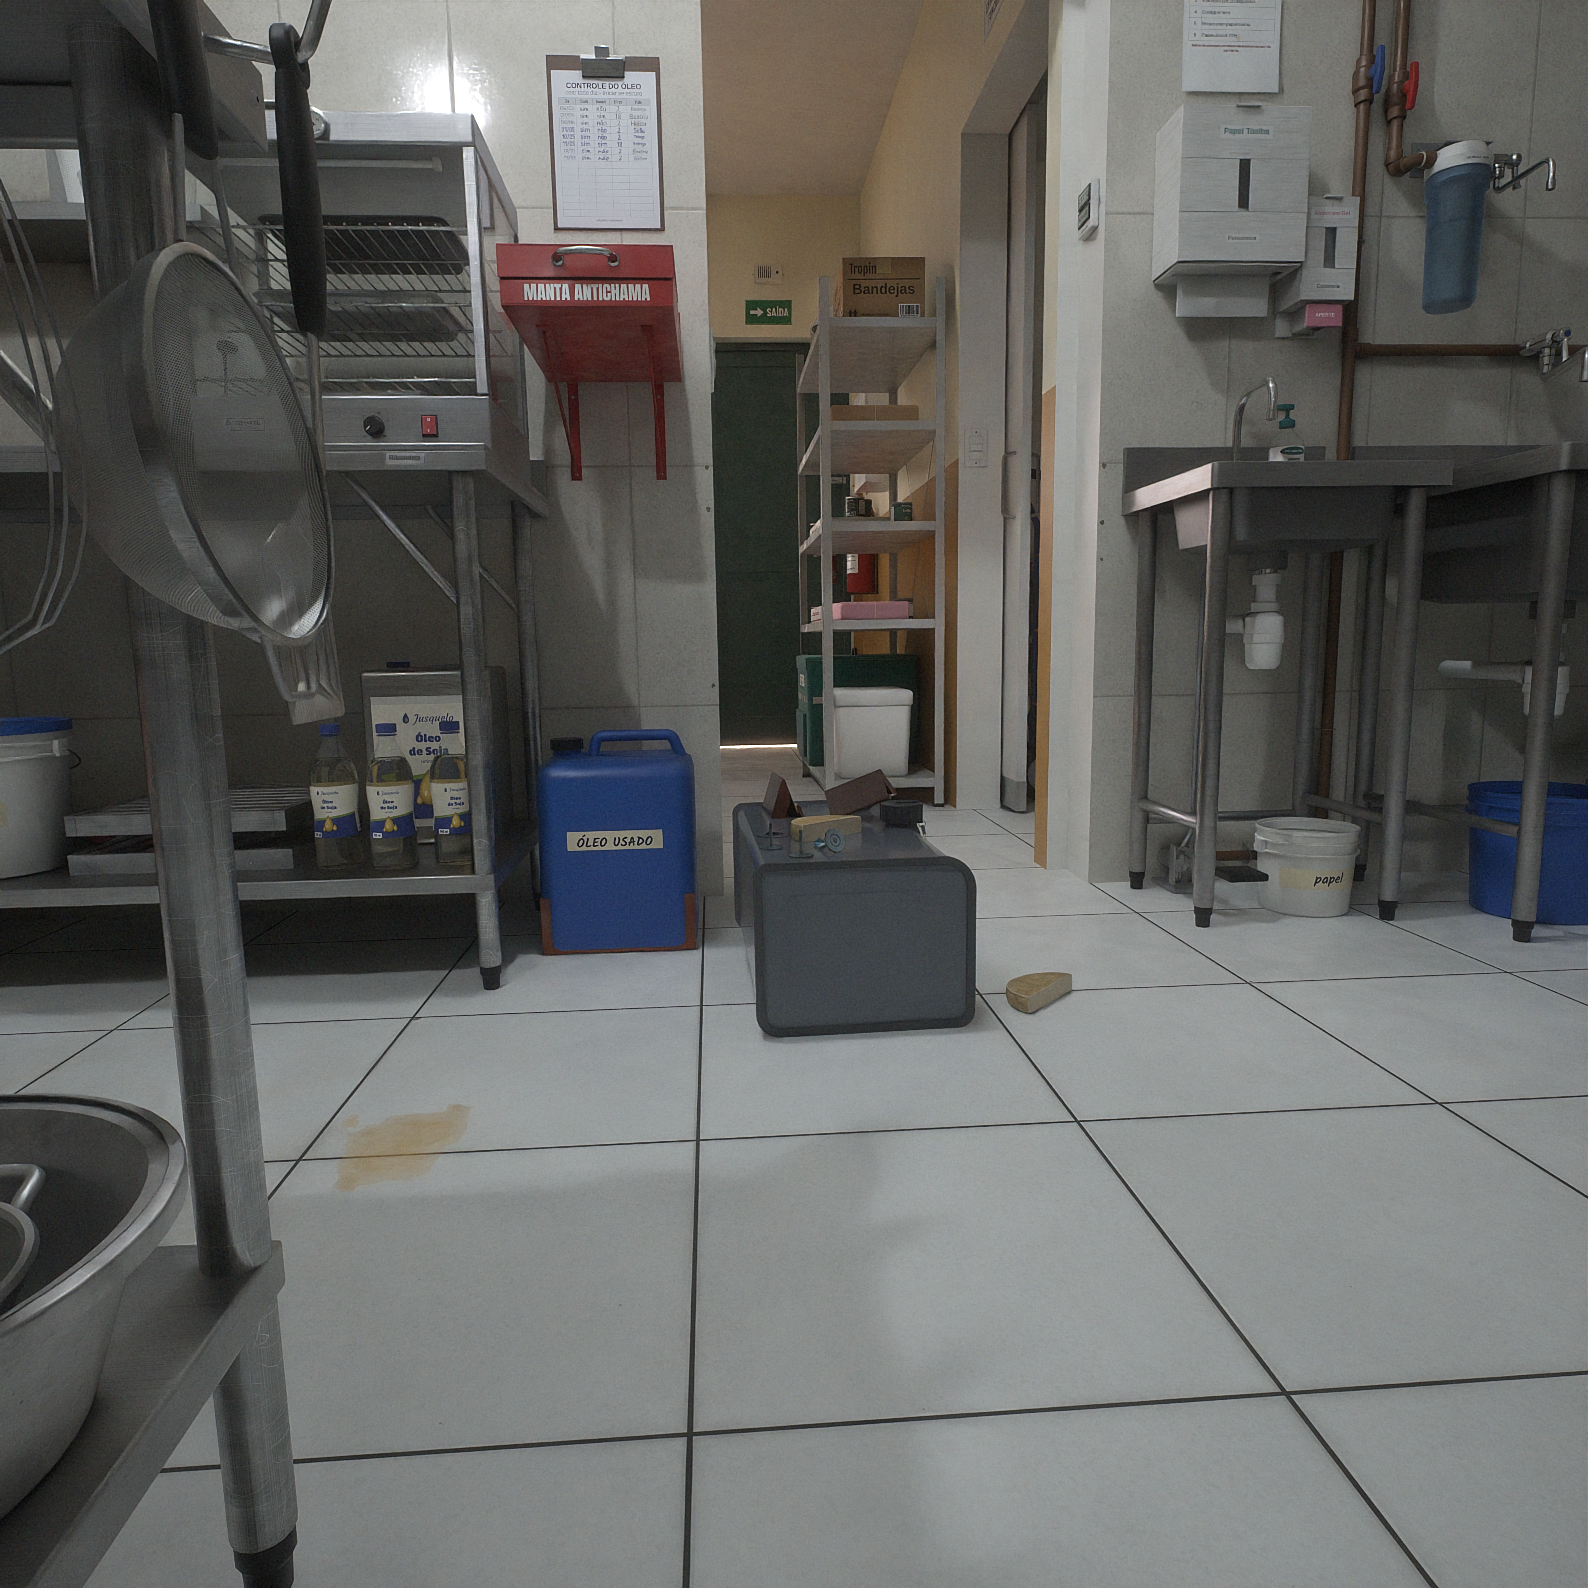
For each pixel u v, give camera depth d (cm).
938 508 340.2
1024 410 317.5
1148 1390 78.6
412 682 191.5
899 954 150.6
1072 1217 102.2
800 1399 78.3
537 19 206.7
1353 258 214.1
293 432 45.4
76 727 220.0
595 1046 148.0
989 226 322.9
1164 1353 82.6
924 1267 94.5
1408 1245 96.5
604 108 209.6
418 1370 82.2
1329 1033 147.9
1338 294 214.9
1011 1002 160.2
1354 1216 101.4
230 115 52.4
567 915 190.5
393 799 172.0
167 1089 136.0
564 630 224.2
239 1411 59.5
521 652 215.9
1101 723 235.5
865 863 147.6
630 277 167.8
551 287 167.4
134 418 32.3
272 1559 61.5
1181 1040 146.3
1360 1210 102.5
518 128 209.3
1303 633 229.0
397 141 164.7
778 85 416.4
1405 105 216.8
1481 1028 148.7
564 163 210.5
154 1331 53.7
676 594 224.7
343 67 205.5
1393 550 234.5
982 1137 118.9
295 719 50.8
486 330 170.7
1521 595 191.4
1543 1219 100.3
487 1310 89.4
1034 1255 96.0
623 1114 126.4
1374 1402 76.9
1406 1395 77.6
